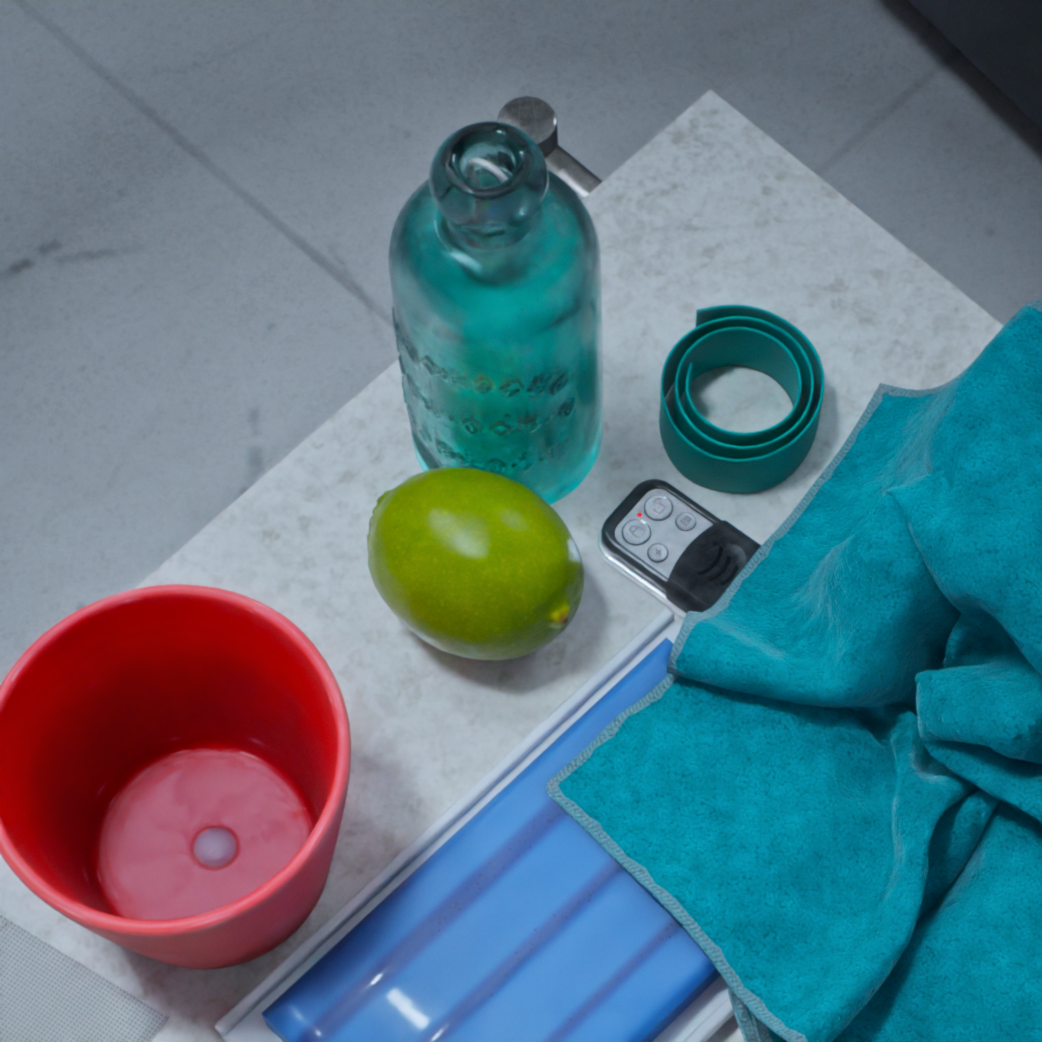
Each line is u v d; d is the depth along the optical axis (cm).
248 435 185.0
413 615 84.5
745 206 93.2
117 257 189.2
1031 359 80.6
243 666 81.4
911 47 194.0
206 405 185.7
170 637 80.5
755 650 83.0
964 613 80.9
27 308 188.0
